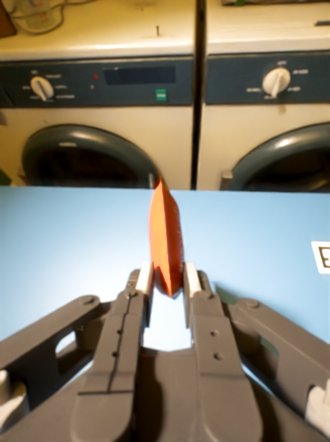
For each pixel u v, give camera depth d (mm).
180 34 478
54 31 527
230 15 508
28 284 472
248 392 53
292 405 79
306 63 473
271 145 632
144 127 642
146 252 491
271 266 459
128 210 550
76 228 533
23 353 72
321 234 487
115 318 81
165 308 431
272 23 476
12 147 745
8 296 462
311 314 410
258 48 458
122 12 558
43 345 77
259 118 593
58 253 503
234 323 96
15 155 776
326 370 68
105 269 478
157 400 59
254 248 480
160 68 500
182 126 630
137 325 78
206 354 66
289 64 476
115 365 62
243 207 533
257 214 522
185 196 560
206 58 482
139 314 84
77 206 566
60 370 88
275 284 440
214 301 101
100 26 525
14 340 77
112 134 681
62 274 478
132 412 50
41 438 50
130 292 104
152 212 164
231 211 530
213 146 682
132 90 547
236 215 524
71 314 91
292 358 77
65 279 472
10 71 530
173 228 153
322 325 400
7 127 677
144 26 509
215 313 93
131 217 539
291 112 573
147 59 489
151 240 163
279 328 85
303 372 74
